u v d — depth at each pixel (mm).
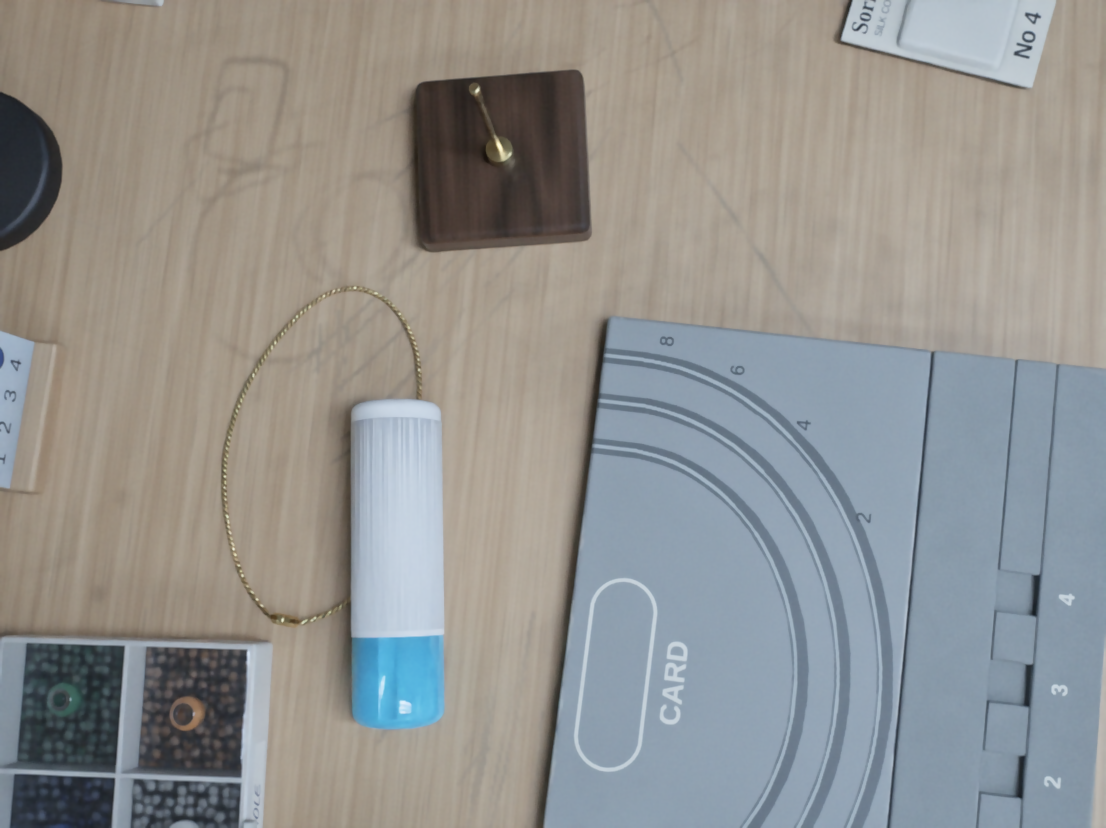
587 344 531
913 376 504
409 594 485
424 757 513
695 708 494
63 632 534
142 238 556
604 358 518
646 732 495
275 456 537
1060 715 481
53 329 554
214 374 544
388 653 481
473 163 528
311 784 516
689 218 535
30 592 538
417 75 555
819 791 485
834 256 526
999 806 479
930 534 495
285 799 516
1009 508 494
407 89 555
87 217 560
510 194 525
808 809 485
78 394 549
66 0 576
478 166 528
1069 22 531
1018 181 524
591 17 551
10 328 556
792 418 507
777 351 511
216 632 528
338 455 534
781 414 507
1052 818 476
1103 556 488
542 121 528
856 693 489
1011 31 528
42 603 537
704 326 516
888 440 502
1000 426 499
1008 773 485
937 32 528
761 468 505
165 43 569
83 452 545
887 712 487
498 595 519
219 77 564
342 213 549
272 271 548
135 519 538
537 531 522
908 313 520
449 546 524
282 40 563
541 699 512
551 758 508
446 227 525
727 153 537
